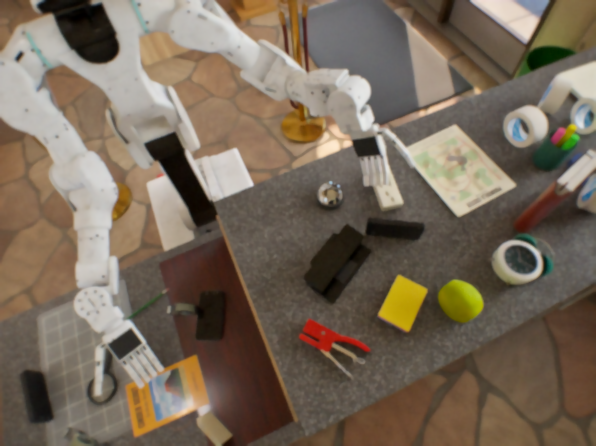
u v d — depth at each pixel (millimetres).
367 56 2712
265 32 2965
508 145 1098
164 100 1050
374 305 892
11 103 781
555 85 1062
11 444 937
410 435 1517
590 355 1608
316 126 2363
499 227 968
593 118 1126
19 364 1041
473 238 958
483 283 897
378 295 903
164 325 1068
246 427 920
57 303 1127
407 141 1135
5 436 948
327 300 907
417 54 2682
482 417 1527
